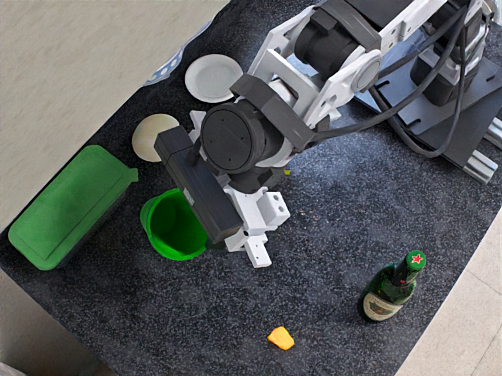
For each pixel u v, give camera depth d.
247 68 1.087
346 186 0.993
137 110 1.032
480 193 0.990
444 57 0.630
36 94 0.275
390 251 0.948
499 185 0.996
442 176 1.002
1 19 0.226
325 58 0.555
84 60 0.292
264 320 0.903
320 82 0.612
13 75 0.253
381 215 0.973
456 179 1.000
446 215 0.973
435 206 0.980
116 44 0.307
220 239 0.617
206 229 0.619
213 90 1.060
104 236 0.955
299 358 0.879
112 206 0.976
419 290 0.922
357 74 0.549
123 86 0.338
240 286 0.924
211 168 0.567
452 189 0.993
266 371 0.871
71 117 0.312
